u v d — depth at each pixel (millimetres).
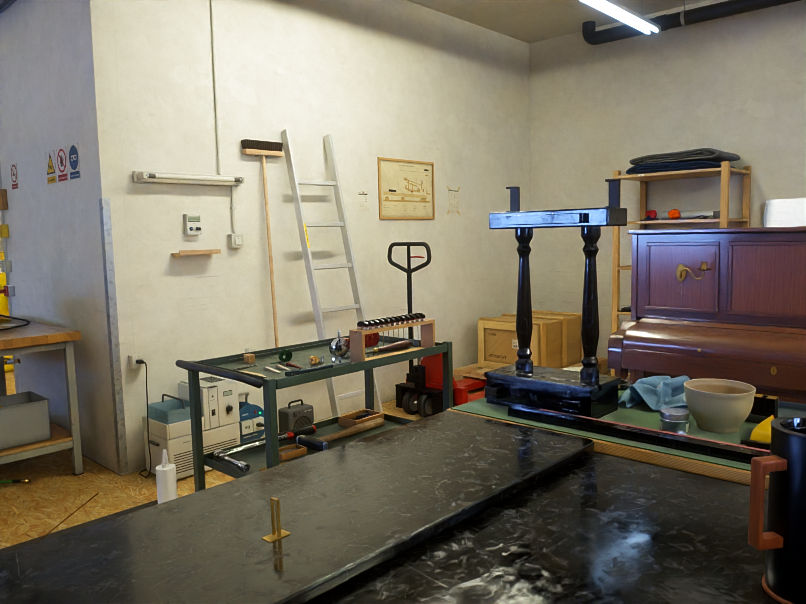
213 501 1202
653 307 3316
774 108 4883
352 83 4662
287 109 4269
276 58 4185
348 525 1083
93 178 3497
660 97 5451
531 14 5401
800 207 4808
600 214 1678
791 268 2879
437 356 4691
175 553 1000
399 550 1019
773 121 4896
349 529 1067
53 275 4030
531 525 1131
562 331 5443
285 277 4332
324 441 2238
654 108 5494
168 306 3748
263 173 4109
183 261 3800
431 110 5286
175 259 3763
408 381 4569
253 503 1187
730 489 1263
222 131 3936
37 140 4016
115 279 3519
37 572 951
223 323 4014
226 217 3988
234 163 4008
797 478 845
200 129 3831
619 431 1567
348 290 4743
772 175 4935
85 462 3823
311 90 4402
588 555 1020
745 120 5027
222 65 3910
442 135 5401
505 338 5409
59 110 3736
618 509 1187
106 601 867
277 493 1232
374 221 4893
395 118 4994
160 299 3711
